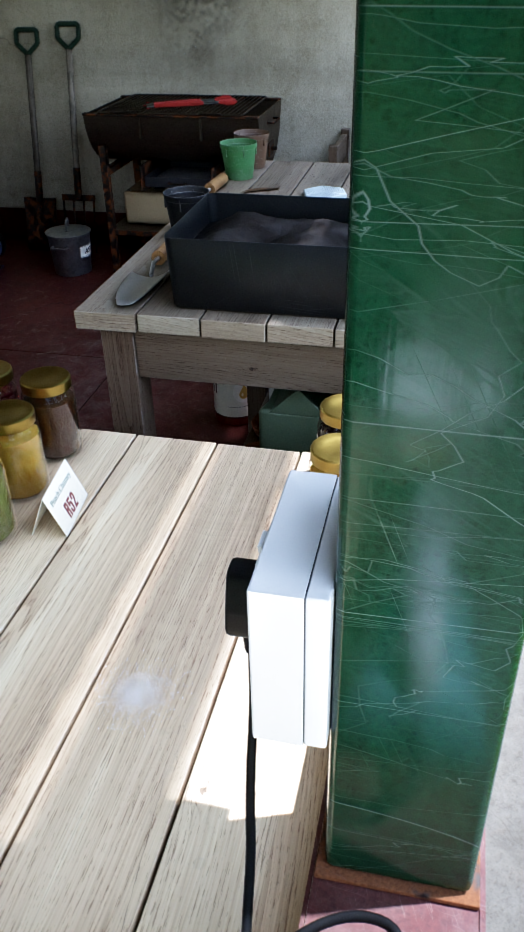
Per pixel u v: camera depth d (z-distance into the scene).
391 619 0.428
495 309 0.327
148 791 0.702
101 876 0.639
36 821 0.680
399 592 0.417
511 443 0.357
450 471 0.372
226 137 3.549
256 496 1.068
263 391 2.525
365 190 0.313
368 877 0.558
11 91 4.151
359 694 0.463
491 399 0.348
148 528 1.014
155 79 3.966
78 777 0.715
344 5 3.621
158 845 0.660
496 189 0.302
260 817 0.679
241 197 1.497
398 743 0.479
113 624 0.873
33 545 0.990
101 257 4.255
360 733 0.481
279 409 1.439
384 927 0.501
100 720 0.766
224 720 0.764
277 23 3.719
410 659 0.440
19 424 1.010
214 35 3.802
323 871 0.562
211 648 0.841
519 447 0.357
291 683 0.458
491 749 0.464
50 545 0.989
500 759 1.641
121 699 0.787
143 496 1.072
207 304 1.335
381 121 0.298
